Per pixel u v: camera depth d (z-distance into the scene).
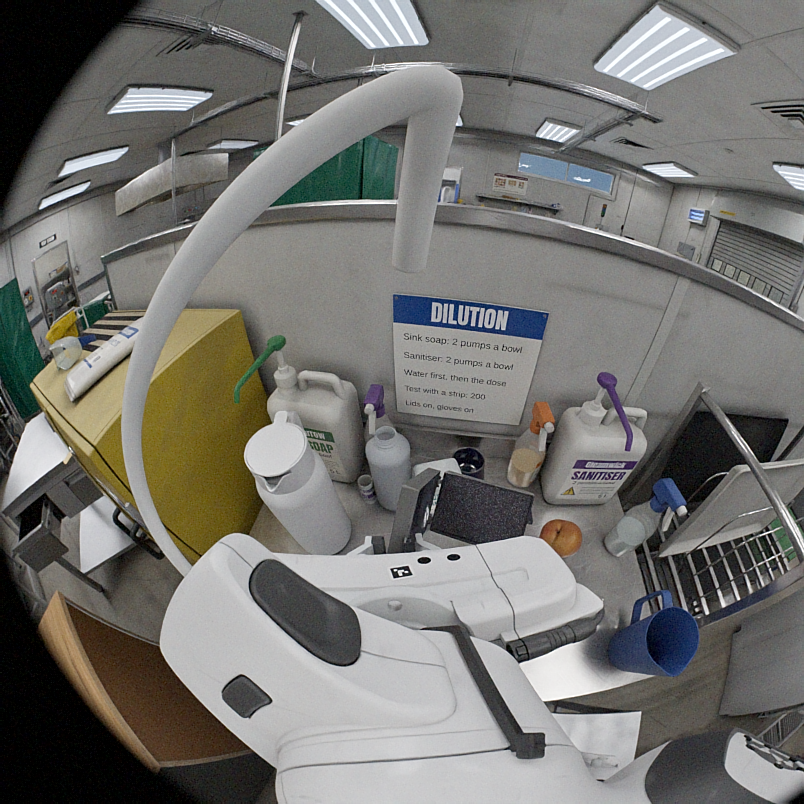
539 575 0.133
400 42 1.200
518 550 0.163
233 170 4.285
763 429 0.748
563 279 0.503
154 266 0.402
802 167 1.205
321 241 0.447
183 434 0.337
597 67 1.359
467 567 0.144
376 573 0.131
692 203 4.469
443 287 0.513
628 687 0.730
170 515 0.275
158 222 3.426
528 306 0.535
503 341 0.575
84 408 0.155
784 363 0.601
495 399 0.662
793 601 0.601
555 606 0.112
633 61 1.089
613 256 0.473
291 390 0.513
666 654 0.312
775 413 0.727
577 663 0.357
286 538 0.470
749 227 2.976
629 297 0.519
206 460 0.398
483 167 5.060
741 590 1.068
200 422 0.386
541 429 0.582
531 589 0.120
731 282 0.473
